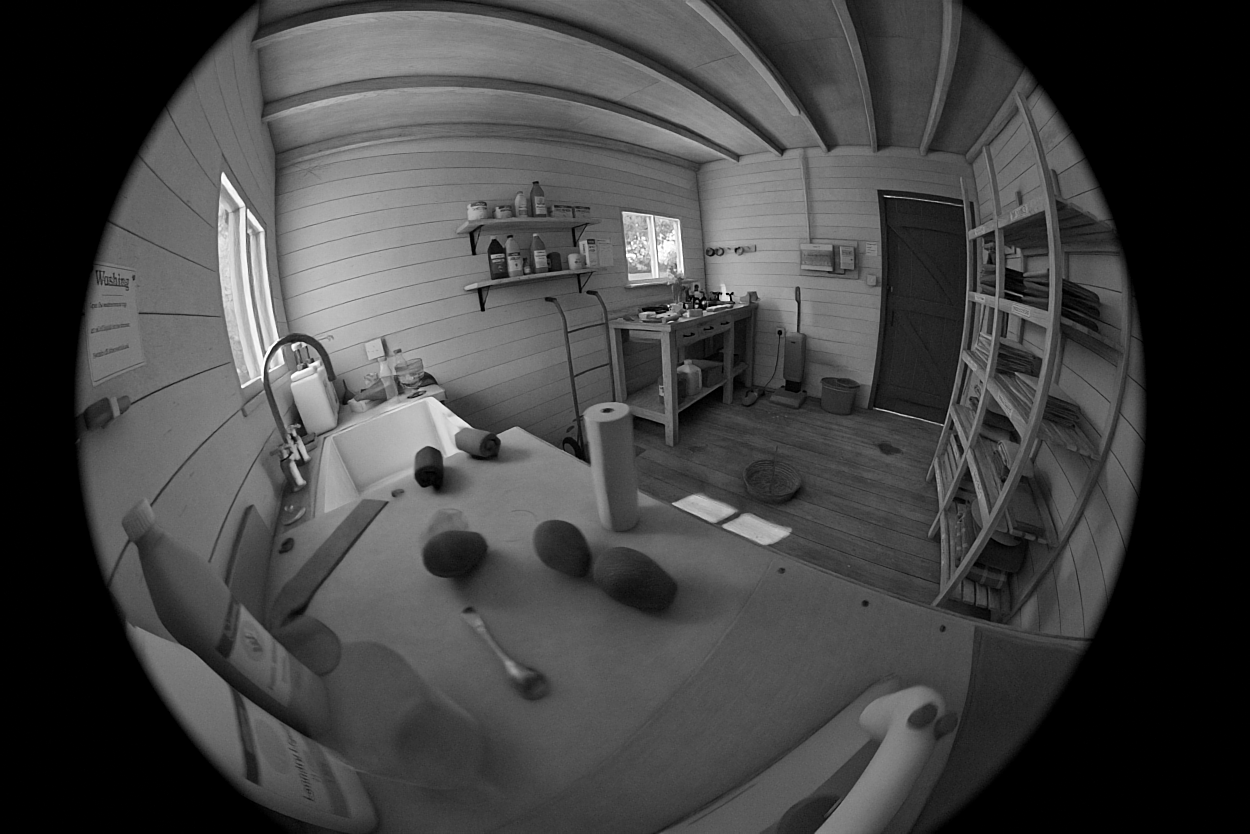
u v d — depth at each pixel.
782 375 3.032
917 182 1.369
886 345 2.179
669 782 0.119
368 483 0.959
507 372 1.913
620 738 0.162
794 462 1.935
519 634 0.262
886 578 0.966
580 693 0.203
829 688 0.157
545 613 0.287
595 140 1.849
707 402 3.016
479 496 0.488
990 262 0.915
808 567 0.290
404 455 1.053
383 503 0.468
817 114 1.267
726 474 1.941
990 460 0.708
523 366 1.984
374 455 0.967
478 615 0.282
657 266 2.692
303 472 0.603
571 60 0.866
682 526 0.390
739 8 0.468
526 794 0.112
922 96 0.559
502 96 1.065
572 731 0.169
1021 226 0.352
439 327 1.551
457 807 0.087
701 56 0.855
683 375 2.532
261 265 0.668
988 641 0.095
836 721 0.113
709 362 2.848
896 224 1.704
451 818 0.075
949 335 1.679
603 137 1.886
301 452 0.636
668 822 0.085
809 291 2.529
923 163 1.237
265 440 0.497
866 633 0.189
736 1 0.430
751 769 0.114
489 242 1.625
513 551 0.374
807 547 1.281
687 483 1.914
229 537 0.218
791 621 0.232
